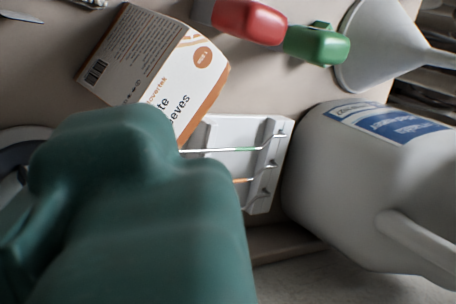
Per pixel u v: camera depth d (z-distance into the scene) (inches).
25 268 2.41
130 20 11.82
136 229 2.51
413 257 17.27
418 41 17.84
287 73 17.48
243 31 12.09
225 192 2.86
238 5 12.10
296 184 18.94
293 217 19.82
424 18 76.70
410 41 17.83
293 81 17.86
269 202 18.66
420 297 18.76
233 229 2.61
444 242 14.60
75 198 3.00
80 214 2.84
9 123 11.83
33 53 11.52
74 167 2.98
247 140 17.10
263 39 12.52
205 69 10.84
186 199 2.72
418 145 15.91
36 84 11.86
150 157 3.00
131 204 2.77
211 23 13.04
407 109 77.09
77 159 2.99
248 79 16.35
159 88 10.27
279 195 20.22
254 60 16.18
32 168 3.01
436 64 17.59
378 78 19.07
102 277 2.06
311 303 16.51
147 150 2.99
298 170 18.72
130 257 2.18
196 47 10.47
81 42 12.16
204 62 10.75
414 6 20.89
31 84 11.79
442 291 19.69
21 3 10.91
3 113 11.64
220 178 3.04
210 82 11.08
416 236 15.05
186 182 2.93
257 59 16.25
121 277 2.04
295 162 18.79
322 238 18.87
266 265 18.24
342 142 17.13
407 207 16.19
